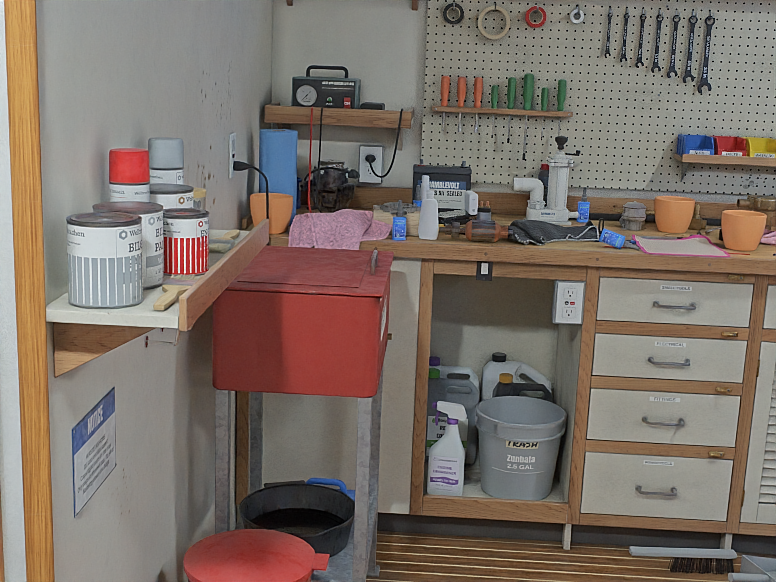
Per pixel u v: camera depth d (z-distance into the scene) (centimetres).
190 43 236.3
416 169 335.9
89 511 181.6
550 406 331.4
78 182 168.0
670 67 336.6
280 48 346.4
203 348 265.1
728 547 315.1
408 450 312.2
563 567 307.1
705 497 310.0
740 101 339.8
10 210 150.9
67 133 162.0
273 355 238.2
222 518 248.5
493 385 351.8
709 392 303.1
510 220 340.2
